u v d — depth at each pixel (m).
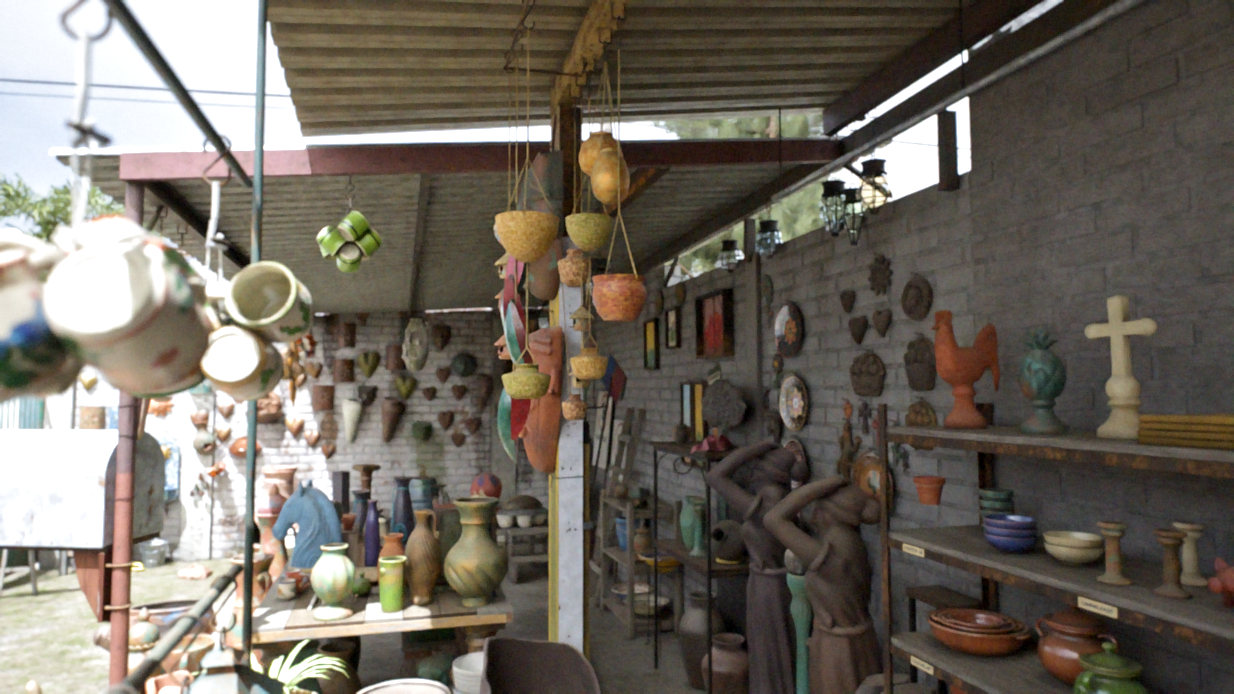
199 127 0.894
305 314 0.950
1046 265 2.609
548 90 2.978
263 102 1.174
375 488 9.003
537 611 6.492
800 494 3.123
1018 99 2.736
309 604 3.743
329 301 7.656
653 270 6.686
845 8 2.661
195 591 7.142
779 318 4.398
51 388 0.557
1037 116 2.655
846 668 3.048
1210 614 1.685
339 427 8.934
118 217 0.617
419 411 9.181
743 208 4.692
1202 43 2.111
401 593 3.621
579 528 2.738
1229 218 2.032
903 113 3.203
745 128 11.721
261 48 1.175
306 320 0.955
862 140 3.486
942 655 2.480
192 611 0.885
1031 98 2.679
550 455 2.746
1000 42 2.686
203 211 3.792
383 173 3.114
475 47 2.545
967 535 2.604
